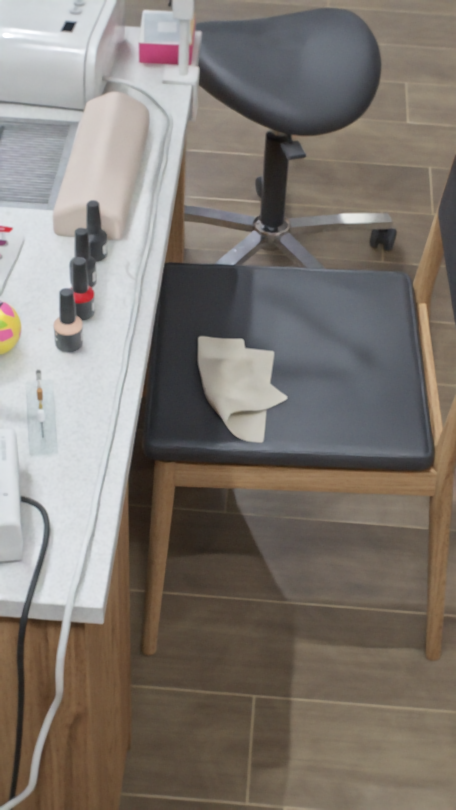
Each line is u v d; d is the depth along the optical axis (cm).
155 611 218.2
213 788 207.9
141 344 164.6
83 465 149.8
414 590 237.0
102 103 194.1
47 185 188.0
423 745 214.7
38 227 180.7
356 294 219.7
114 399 156.7
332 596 235.4
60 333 160.9
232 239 307.7
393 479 199.1
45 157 192.8
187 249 304.4
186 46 205.6
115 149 185.8
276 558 241.0
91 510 144.1
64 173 190.0
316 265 284.8
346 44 261.7
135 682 221.3
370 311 216.9
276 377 205.5
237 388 202.9
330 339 212.2
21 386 158.6
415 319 217.0
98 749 162.8
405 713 218.8
